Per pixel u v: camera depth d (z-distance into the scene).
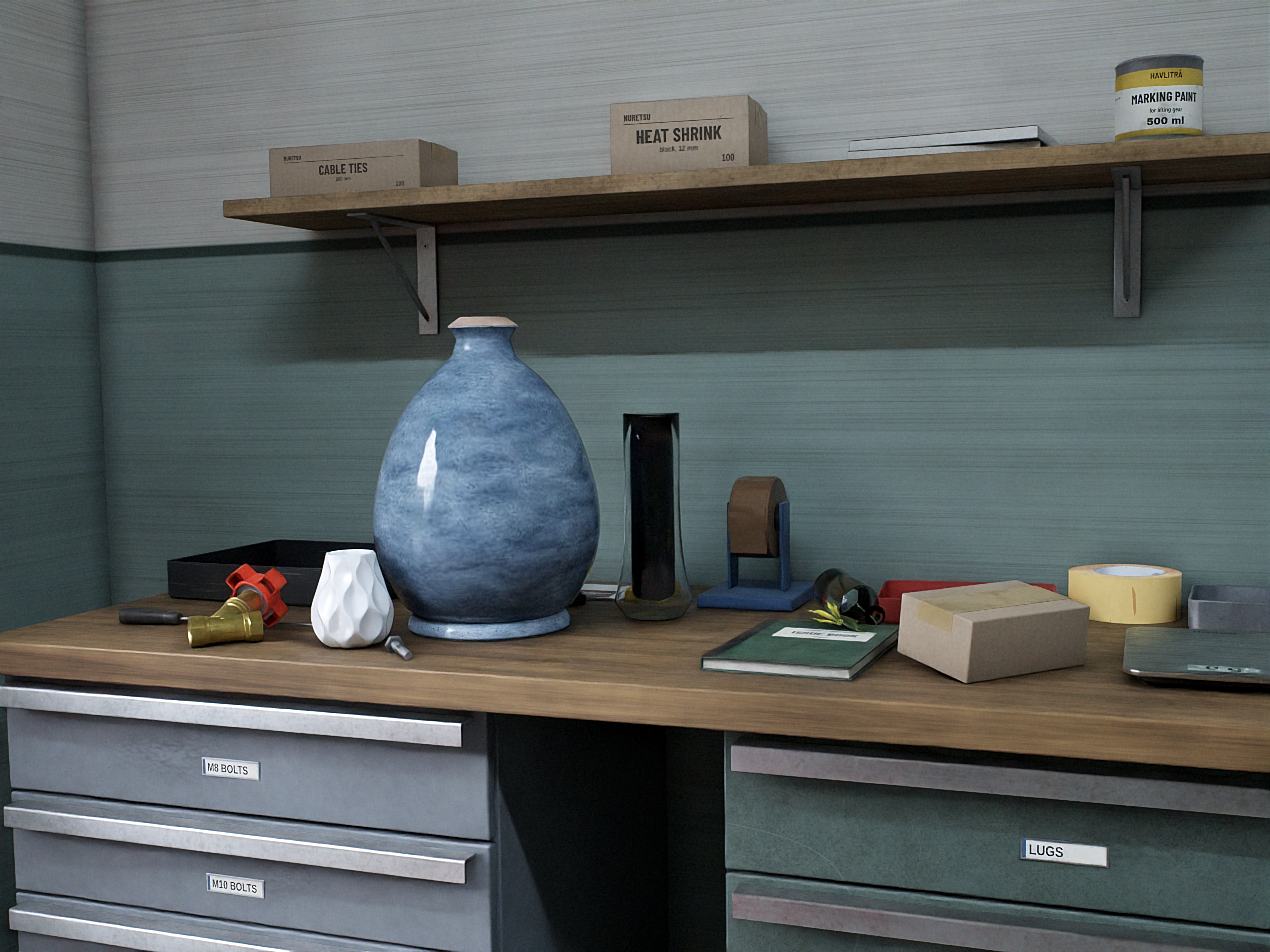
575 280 1.917
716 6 1.819
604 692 1.318
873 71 1.757
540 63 1.909
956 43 1.720
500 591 1.499
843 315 1.794
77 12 2.146
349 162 1.829
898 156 1.538
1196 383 1.657
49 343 2.100
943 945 1.262
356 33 2.002
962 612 1.302
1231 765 1.133
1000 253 1.722
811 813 1.294
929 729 1.215
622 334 1.899
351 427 2.056
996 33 1.703
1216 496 1.659
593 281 1.908
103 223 2.179
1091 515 1.709
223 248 2.107
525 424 1.512
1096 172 1.535
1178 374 1.663
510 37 1.921
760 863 1.315
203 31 2.089
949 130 1.731
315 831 1.484
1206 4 1.621
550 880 1.552
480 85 1.942
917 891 1.275
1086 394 1.700
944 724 1.211
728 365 1.852
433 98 1.968
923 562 1.784
